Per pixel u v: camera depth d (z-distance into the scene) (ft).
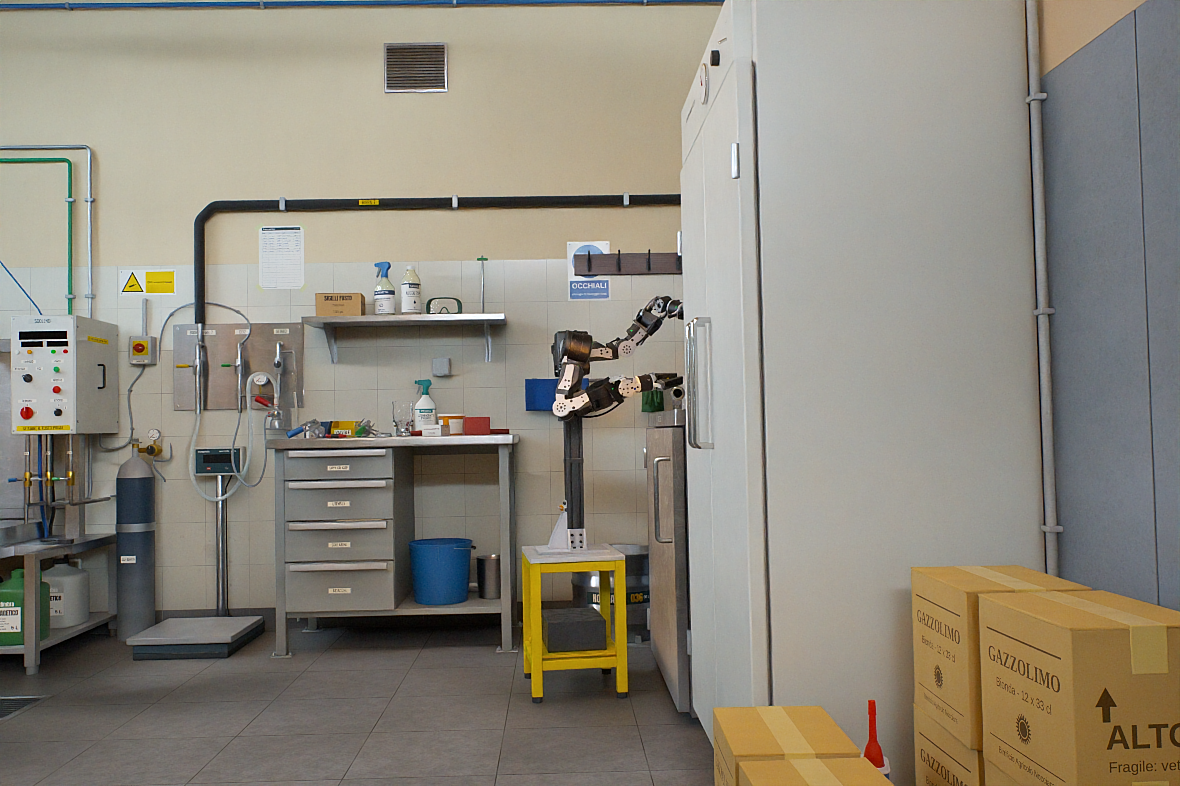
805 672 6.433
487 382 15.399
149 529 14.686
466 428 13.560
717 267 7.442
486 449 15.174
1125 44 5.510
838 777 4.714
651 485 12.136
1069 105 6.117
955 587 5.230
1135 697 4.138
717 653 7.790
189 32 15.485
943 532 6.488
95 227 15.338
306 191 15.439
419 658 13.024
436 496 15.315
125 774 8.757
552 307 15.467
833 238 6.541
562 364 11.063
